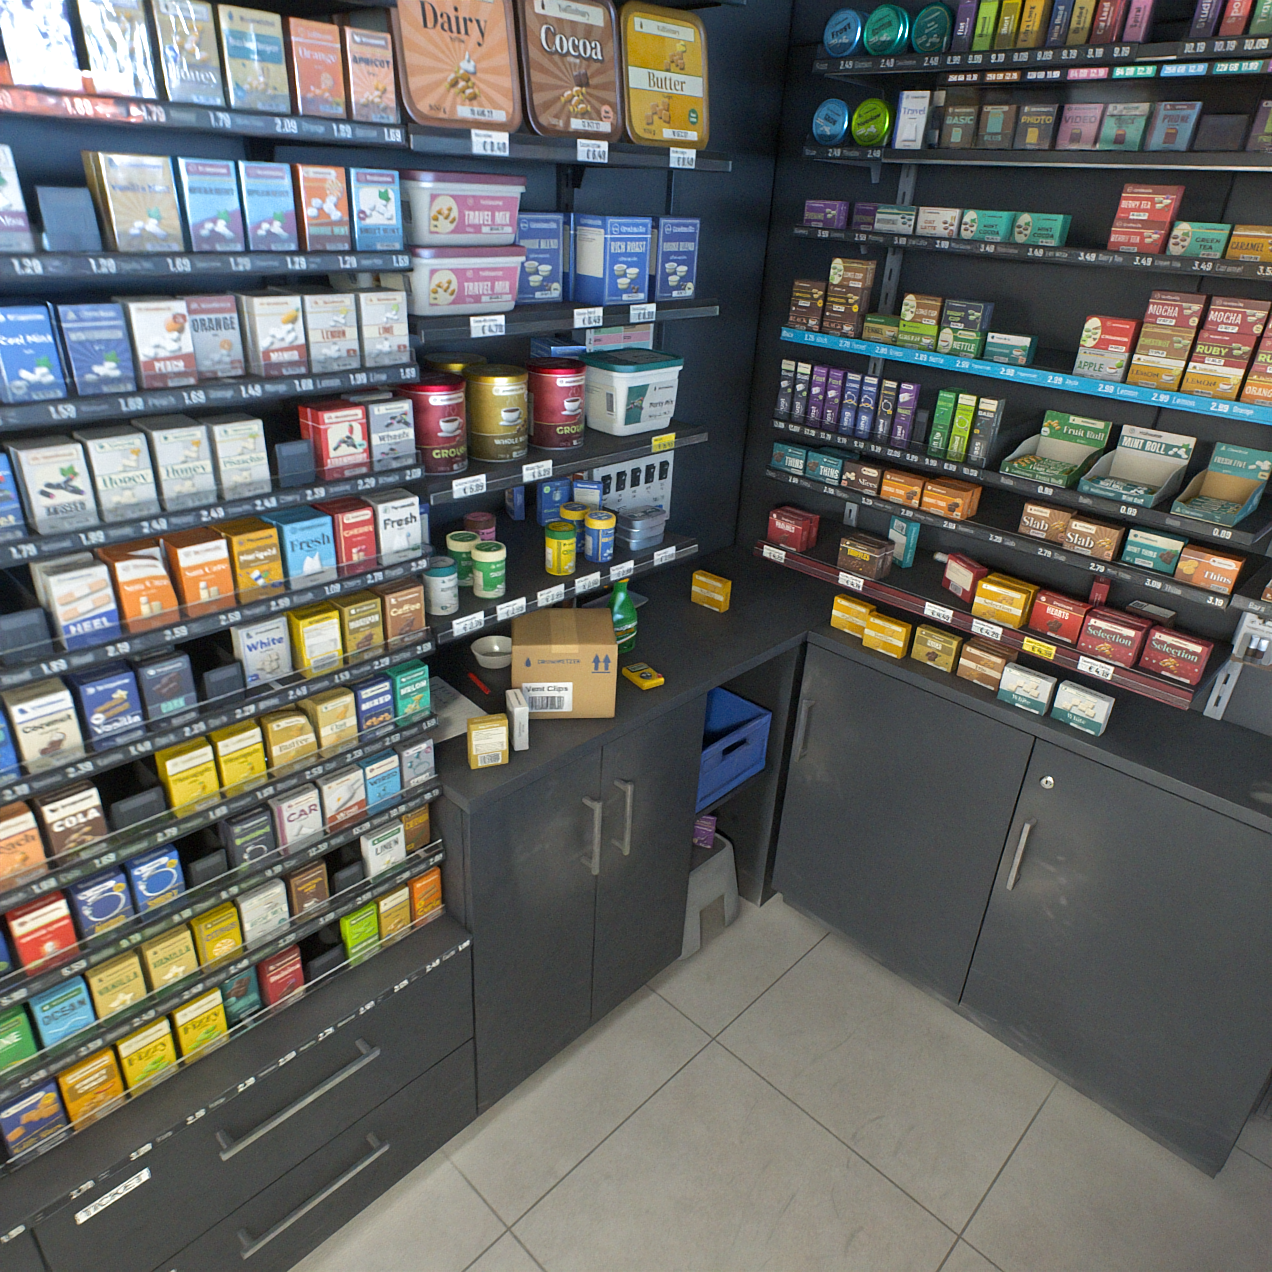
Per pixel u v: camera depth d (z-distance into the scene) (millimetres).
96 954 1170
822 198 2094
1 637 973
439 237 1204
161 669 1108
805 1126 1936
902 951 2189
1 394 900
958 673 1933
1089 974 1865
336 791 1366
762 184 2141
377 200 1101
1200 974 1708
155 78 922
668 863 2013
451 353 1511
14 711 1007
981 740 1876
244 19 940
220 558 1113
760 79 2020
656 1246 1708
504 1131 1891
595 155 1295
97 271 915
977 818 1937
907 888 2122
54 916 1121
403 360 1198
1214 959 1682
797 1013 2195
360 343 1159
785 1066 2063
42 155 1165
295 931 1390
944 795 1977
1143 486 1577
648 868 1958
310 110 1013
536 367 1449
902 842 2093
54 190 876
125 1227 1273
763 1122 1939
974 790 1922
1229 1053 1716
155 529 1039
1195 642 1591
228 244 999
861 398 1843
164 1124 1264
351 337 1136
